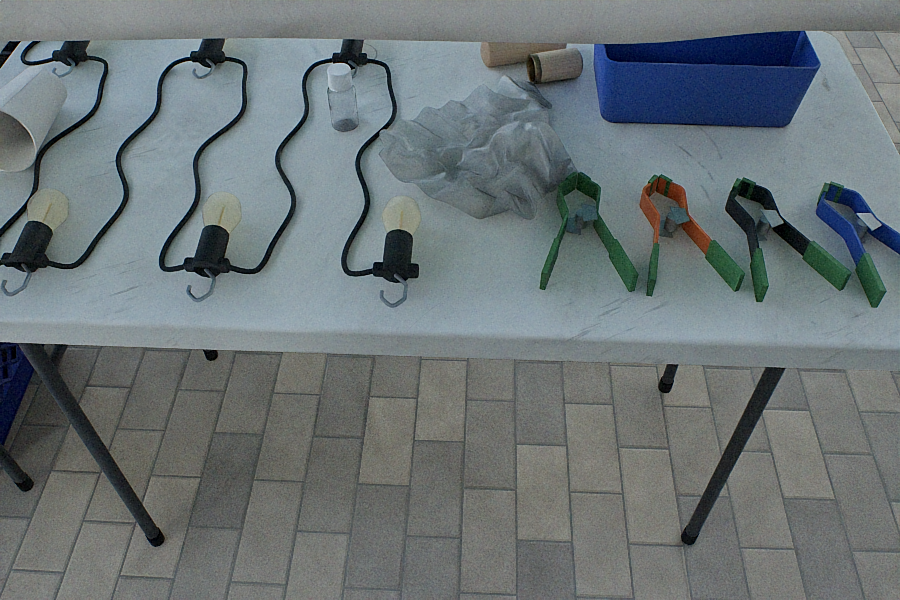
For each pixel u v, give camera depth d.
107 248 0.874
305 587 1.370
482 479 1.506
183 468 1.525
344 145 0.992
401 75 1.094
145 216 0.908
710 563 1.392
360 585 1.372
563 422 1.588
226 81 1.088
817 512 1.453
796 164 0.962
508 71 1.098
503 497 1.481
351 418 1.598
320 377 1.666
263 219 0.903
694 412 1.601
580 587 1.366
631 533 1.431
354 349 0.816
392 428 1.582
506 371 1.673
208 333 0.808
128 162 0.974
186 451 1.550
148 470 1.522
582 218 0.873
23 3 0.494
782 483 1.494
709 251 0.846
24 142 0.999
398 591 1.364
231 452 1.548
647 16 0.478
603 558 1.400
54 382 1.045
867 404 1.609
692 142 0.991
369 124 1.020
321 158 0.975
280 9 0.495
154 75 1.100
